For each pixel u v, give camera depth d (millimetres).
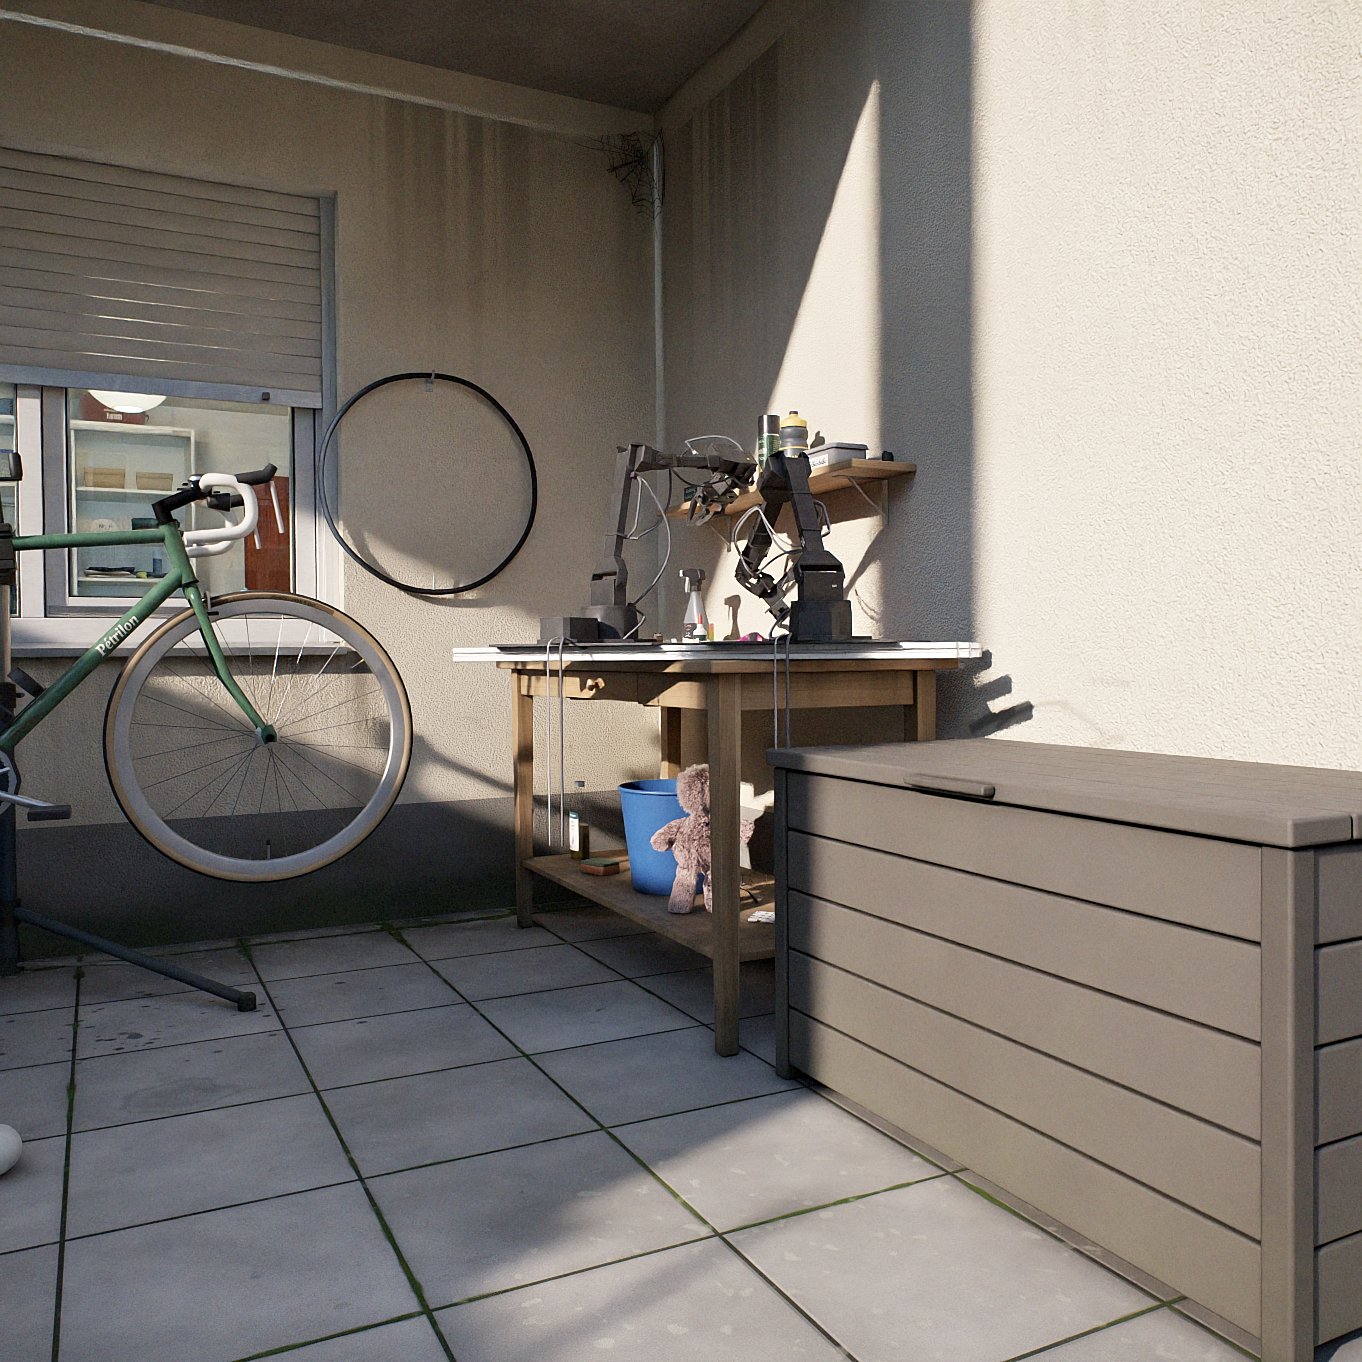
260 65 3277
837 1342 1333
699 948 2367
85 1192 1725
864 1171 1772
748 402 3304
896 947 1851
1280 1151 1244
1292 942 1231
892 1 2685
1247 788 1488
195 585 2596
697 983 2790
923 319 2602
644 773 3840
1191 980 1350
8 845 2717
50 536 2467
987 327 2417
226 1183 1750
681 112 3650
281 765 3324
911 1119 1823
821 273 2963
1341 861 1274
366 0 3143
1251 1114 1282
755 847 3307
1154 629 2046
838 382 2903
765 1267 1498
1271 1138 1254
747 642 2237
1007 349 2365
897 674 2458
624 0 3153
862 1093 1941
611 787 3788
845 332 2873
